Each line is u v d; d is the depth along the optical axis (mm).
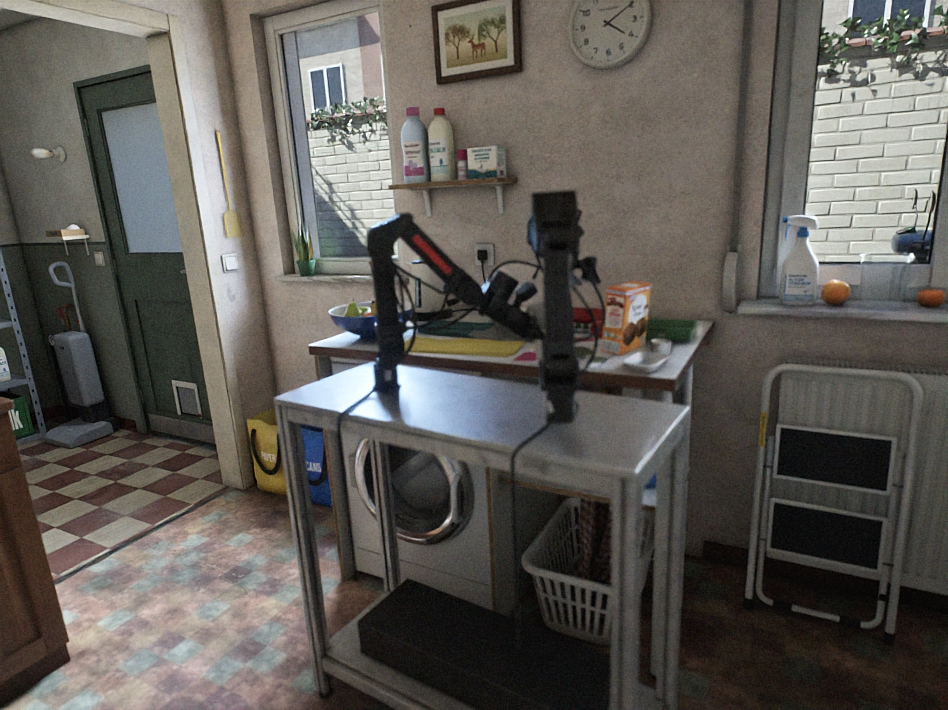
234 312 2854
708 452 2132
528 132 2150
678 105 1899
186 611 2100
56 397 4212
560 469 1075
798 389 1838
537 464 1100
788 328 1910
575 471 1059
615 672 1116
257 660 1855
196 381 3466
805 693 1630
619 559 1052
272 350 3064
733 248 1905
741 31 1771
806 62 1753
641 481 1027
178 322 3408
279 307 2963
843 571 1905
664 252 2032
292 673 1796
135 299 3525
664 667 1431
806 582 2073
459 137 2281
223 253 2774
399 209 2489
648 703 1444
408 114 2235
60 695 1761
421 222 2455
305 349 2951
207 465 3289
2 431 1655
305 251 2792
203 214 2652
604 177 2063
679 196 1965
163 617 2075
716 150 1880
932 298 1687
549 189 2166
